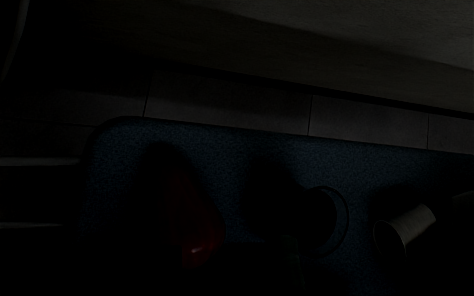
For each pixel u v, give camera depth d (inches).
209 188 17.64
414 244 19.74
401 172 22.24
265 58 41.79
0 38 40.86
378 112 63.29
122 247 15.86
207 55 42.81
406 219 20.17
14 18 35.31
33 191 42.49
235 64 46.04
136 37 38.02
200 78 51.88
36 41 41.92
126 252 15.90
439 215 22.97
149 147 16.82
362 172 21.15
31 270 41.46
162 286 7.84
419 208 20.88
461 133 70.35
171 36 36.56
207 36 35.49
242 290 17.62
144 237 15.34
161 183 15.61
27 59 43.95
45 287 41.76
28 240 41.71
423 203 22.60
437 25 27.61
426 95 54.85
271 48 37.60
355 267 20.18
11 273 40.72
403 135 64.78
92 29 36.60
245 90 54.29
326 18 28.20
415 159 22.80
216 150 18.01
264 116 54.94
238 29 32.62
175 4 28.13
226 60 44.39
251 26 31.53
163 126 17.23
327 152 20.42
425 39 30.86
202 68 49.09
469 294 19.24
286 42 35.13
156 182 15.68
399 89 52.26
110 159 16.12
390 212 21.55
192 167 17.45
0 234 40.79
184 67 48.20
